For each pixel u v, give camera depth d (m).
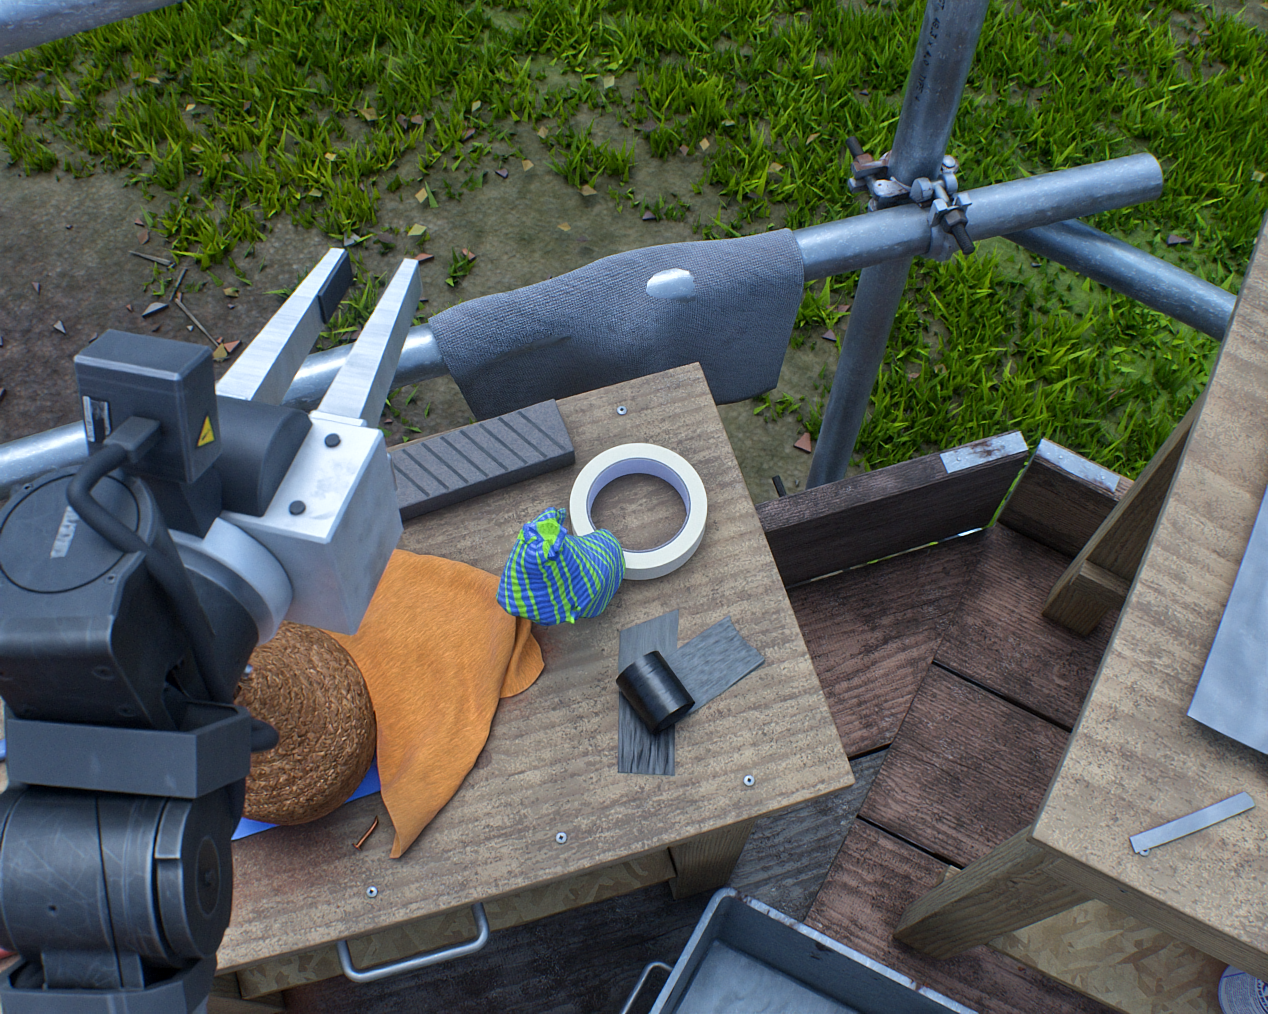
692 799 0.949
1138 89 5.249
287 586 0.489
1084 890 0.933
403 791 0.932
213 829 0.420
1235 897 0.813
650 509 1.042
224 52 5.378
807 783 0.952
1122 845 0.830
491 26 5.458
